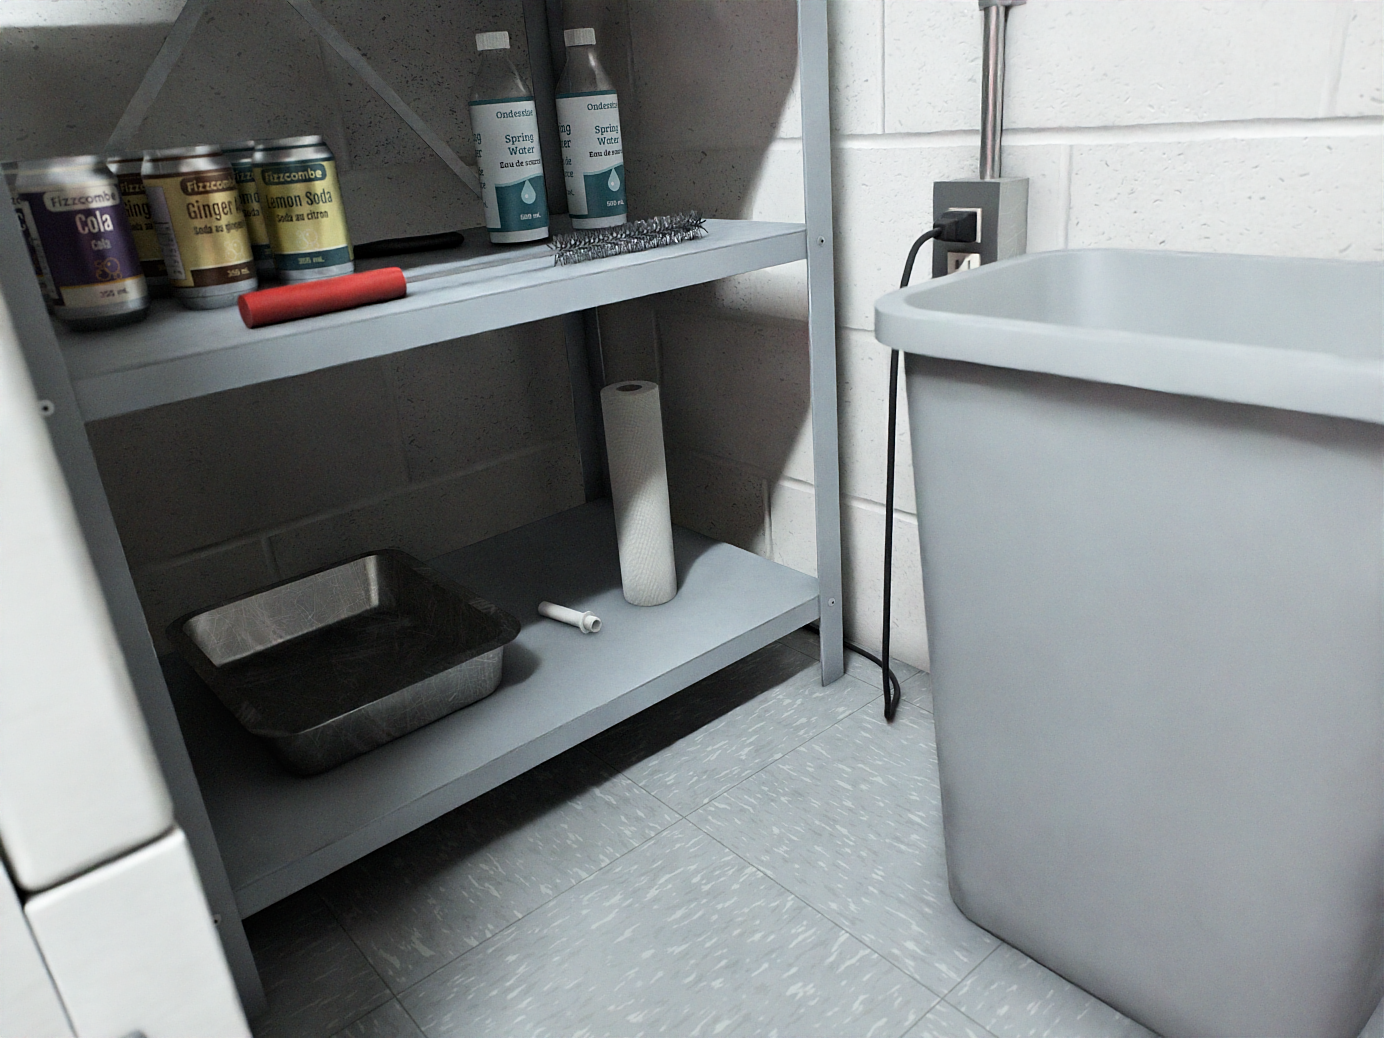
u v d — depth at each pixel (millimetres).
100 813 465
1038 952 792
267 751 950
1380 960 664
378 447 1342
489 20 1299
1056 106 882
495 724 962
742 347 1282
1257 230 791
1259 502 536
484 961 852
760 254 972
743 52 1132
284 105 1167
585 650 1078
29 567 422
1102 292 811
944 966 809
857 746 1085
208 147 792
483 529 1478
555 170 1318
